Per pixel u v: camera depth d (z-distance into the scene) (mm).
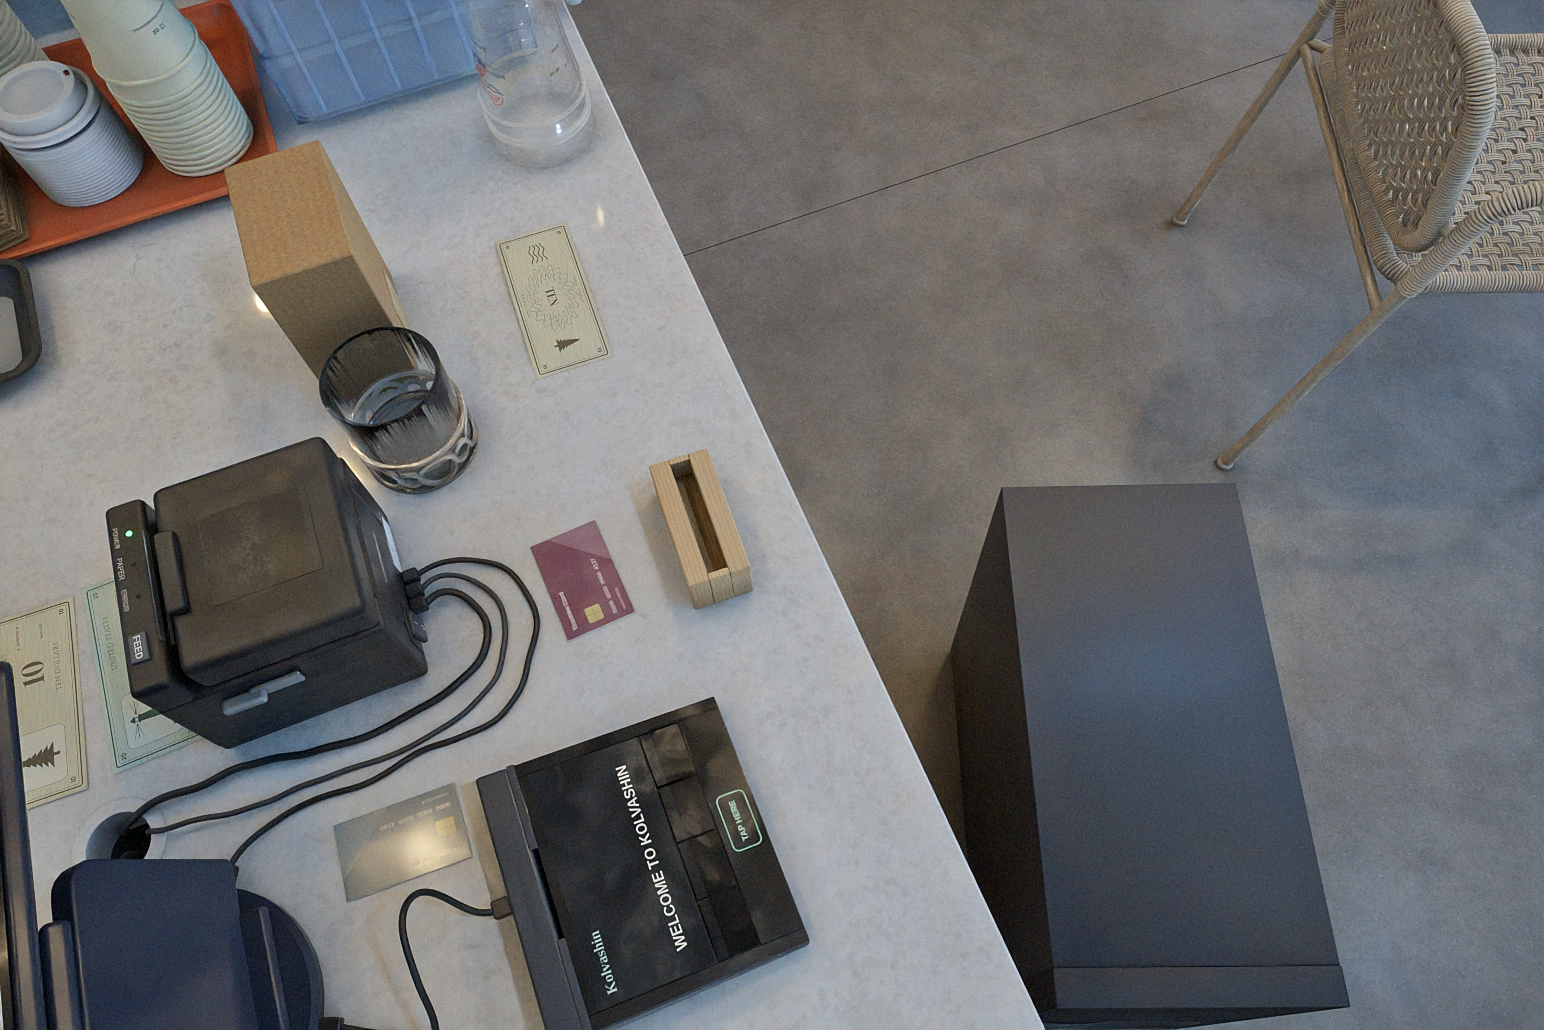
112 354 949
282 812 769
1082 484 1897
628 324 945
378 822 762
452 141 1047
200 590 700
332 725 796
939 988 705
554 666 810
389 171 1033
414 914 736
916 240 2146
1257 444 1921
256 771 782
